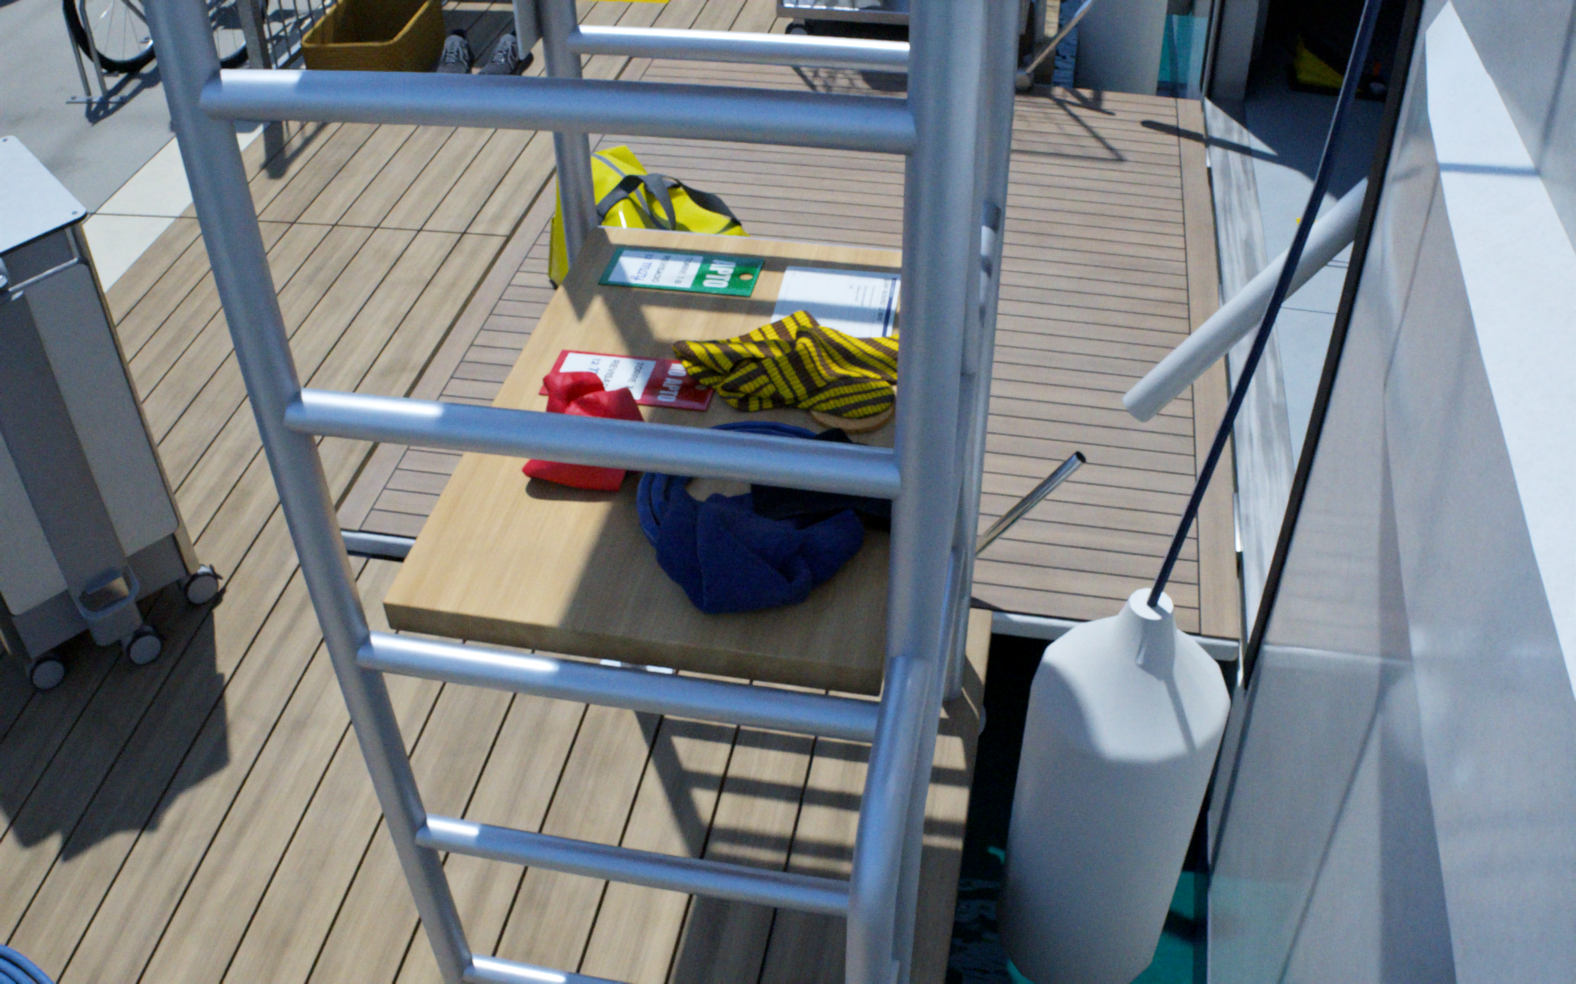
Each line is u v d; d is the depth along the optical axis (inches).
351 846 91.98
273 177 161.67
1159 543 112.31
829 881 61.17
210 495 118.92
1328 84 173.13
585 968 85.19
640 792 95.21
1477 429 43.50
